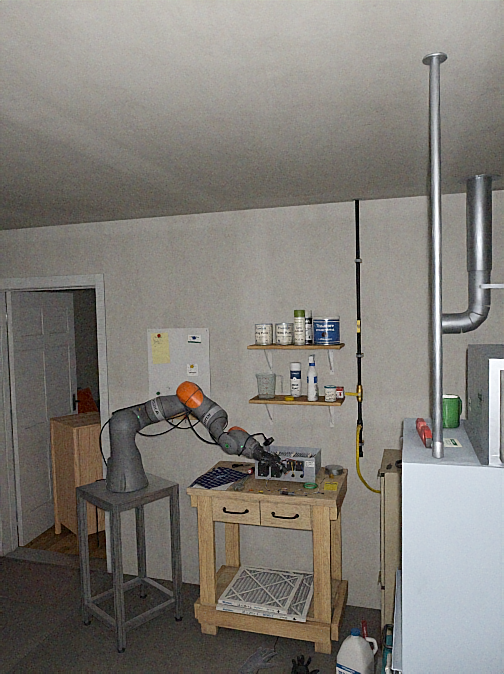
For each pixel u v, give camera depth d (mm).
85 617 3045
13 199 2782
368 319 3081
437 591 1289
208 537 2919
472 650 1272
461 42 1213
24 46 1183
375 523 3136
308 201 3040
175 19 1092
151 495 2924
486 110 1650
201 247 3358
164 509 3542
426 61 1292
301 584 3105
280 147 1998
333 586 3083
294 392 3150
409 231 2986
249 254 3268
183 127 1751
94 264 3591
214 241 3330
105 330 3581
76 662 2730
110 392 3611
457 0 1041
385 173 2428
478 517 1251
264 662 2687
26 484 4155
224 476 3058
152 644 2871
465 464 1266
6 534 3989
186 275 3398
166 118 1664
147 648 2837
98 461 4090
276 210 3203
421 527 1291
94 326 8039
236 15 1083
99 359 3603
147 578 3323
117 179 2423
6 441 3991
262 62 1297
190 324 3410
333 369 3153
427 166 2317
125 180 2446
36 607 3255
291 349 3225
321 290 3151
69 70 1311
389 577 2588
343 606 2951
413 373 3024
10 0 1004
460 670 1283
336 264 3116
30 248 3735
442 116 1698
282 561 3320
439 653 1295
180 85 1420
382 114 1671
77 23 1095
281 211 3194
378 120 1726
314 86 1447
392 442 3081
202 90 1457
